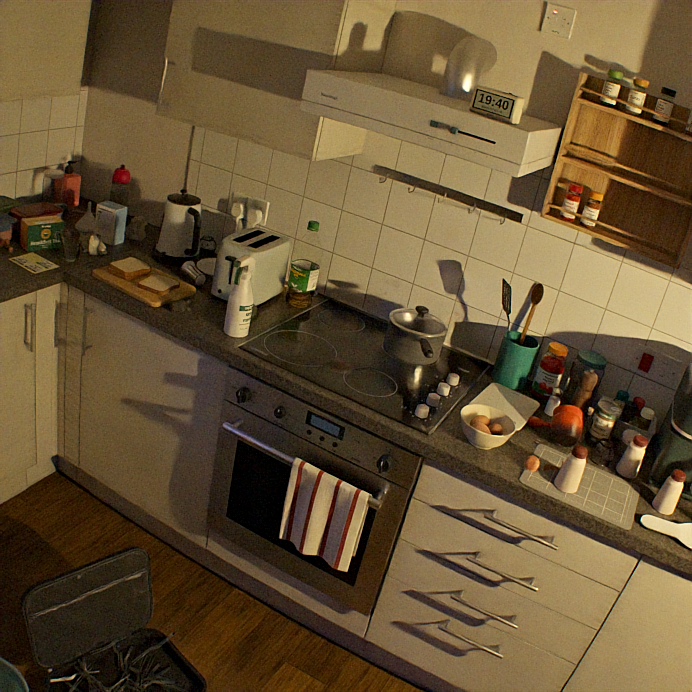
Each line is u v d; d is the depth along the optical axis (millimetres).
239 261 1932
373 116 1719
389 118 1701
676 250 1887
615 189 1922
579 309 2072
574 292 2065
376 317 2388
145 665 1969
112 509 2576
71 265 2251
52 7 2030
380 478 1854
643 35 1755
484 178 2092
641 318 1989
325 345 2108
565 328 2110
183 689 1880
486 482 1710
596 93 1794
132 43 2553
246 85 2004
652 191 1800
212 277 2400
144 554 1984
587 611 1707
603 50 1821
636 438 1770
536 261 2093
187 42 2053
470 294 2223
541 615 1775
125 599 1971
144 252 2476
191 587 2327
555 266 2070
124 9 2525
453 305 2261
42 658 1781
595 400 2127
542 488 1671
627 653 1685
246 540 2161
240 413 2014
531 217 2061
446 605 1909
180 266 2418
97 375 2302
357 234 2346
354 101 1729
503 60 1963
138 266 2247
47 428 2456
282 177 2413
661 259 1841
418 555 1902
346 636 2216
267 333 2098
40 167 2657
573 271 2048
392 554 1968
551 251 2062
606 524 1591
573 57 1867
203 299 2229
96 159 2804
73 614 1834
